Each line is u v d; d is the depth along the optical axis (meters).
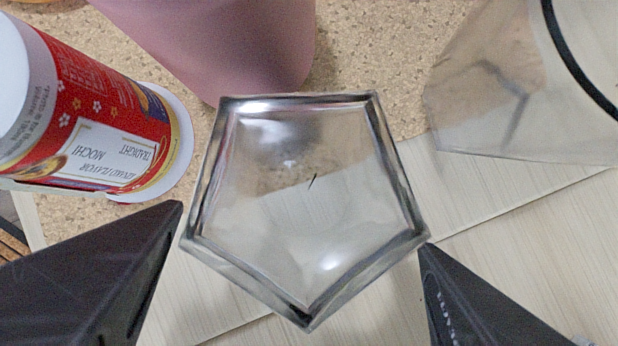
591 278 0.201
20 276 0.058
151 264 0.075
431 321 0.088
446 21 0.212
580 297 0.201
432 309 0.090
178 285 0.206
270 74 0.147
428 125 0.207
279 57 0.137
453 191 0.207
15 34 0.101
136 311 0.074
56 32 0.216
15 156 0.108
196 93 0.173
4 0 0.218
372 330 0.202
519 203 0.206
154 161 0.178
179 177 0.206
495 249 0.204
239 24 0.100
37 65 0.104
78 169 0.136
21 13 0.218
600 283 0.201
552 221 0.204
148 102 0.170
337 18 0.213
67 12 0.217
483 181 0.207
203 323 0.204
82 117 0.122
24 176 0.123
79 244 0.070
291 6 0.112
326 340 0.202
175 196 0.207
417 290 0.203
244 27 0.103
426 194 0.207
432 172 0.208
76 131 0.122
